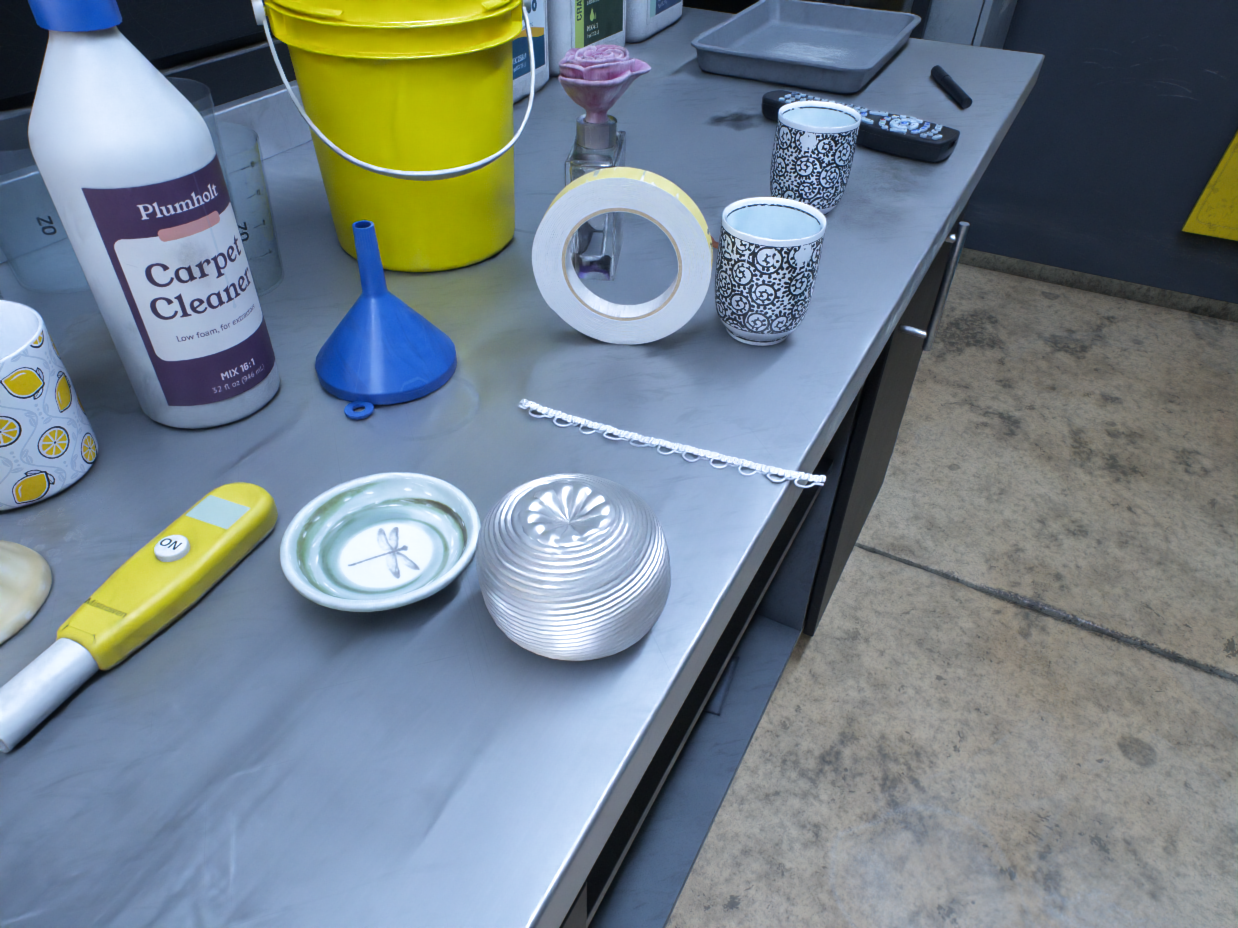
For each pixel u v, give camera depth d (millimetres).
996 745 1398
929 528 1786
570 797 347
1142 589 1670
